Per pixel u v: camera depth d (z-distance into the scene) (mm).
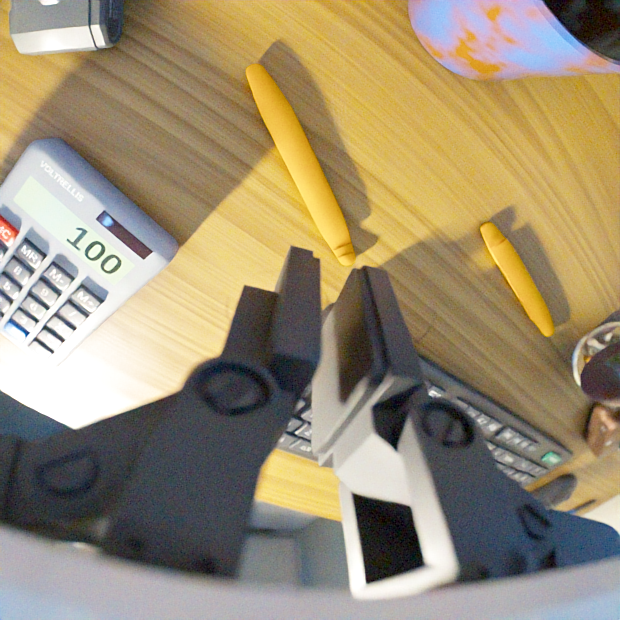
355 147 171
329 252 202
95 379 242
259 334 61
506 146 172
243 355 56
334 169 176
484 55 110
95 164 163
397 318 64
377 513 54
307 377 52
